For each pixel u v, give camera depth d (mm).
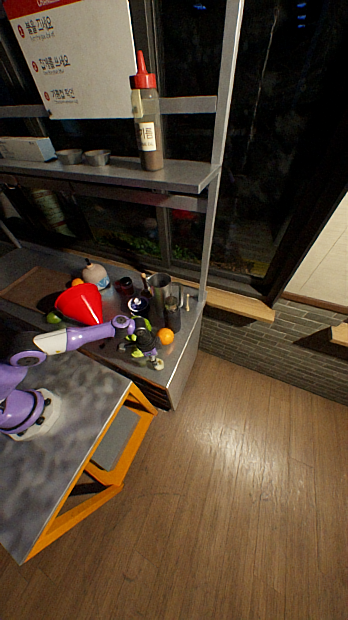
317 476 1083
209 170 421
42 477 498
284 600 826
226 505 1021
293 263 741
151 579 874
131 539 955
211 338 1399
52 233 1356
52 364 712
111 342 775
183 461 1151
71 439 552
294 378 1331
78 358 724
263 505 1016
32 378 678
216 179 478
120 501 1047
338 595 828
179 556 914
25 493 479
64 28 383
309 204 622
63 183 713
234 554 912
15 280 1071
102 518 1007
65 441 549
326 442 1185
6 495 478
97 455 992
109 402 615
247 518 987
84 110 481
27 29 408
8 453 535
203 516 998
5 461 524
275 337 1072
